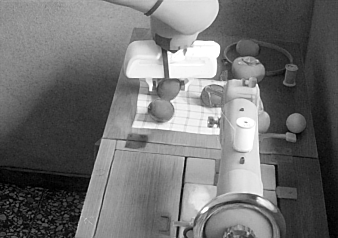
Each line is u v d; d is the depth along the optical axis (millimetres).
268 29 2356
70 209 2633
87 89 2518
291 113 1763
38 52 2463
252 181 1179
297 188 1515
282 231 1108
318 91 2066
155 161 1567
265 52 2023
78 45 2439
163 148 1609
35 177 2705
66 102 2550
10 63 2492
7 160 2692
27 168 2701
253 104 1396
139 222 1399
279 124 1718
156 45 1692
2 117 2601
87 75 2491
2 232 2505
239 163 1220
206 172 1534
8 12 2398
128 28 2394
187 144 1628
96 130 2596
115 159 1564
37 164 2689
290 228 1408
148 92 1803
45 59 2474
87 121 2581
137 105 1749
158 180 1512
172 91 1744
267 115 1650
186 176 1520
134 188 1486
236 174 1187
